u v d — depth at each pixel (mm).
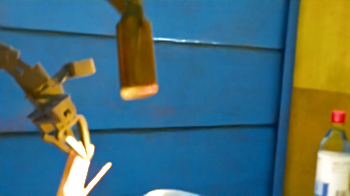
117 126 1760
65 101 822
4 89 1537
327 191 1246
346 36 1934
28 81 844
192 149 1959
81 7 1633
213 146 2014
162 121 1859
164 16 1806
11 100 1552
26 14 1540
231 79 2016
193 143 1958
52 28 1589
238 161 2094
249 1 2012
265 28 2073
